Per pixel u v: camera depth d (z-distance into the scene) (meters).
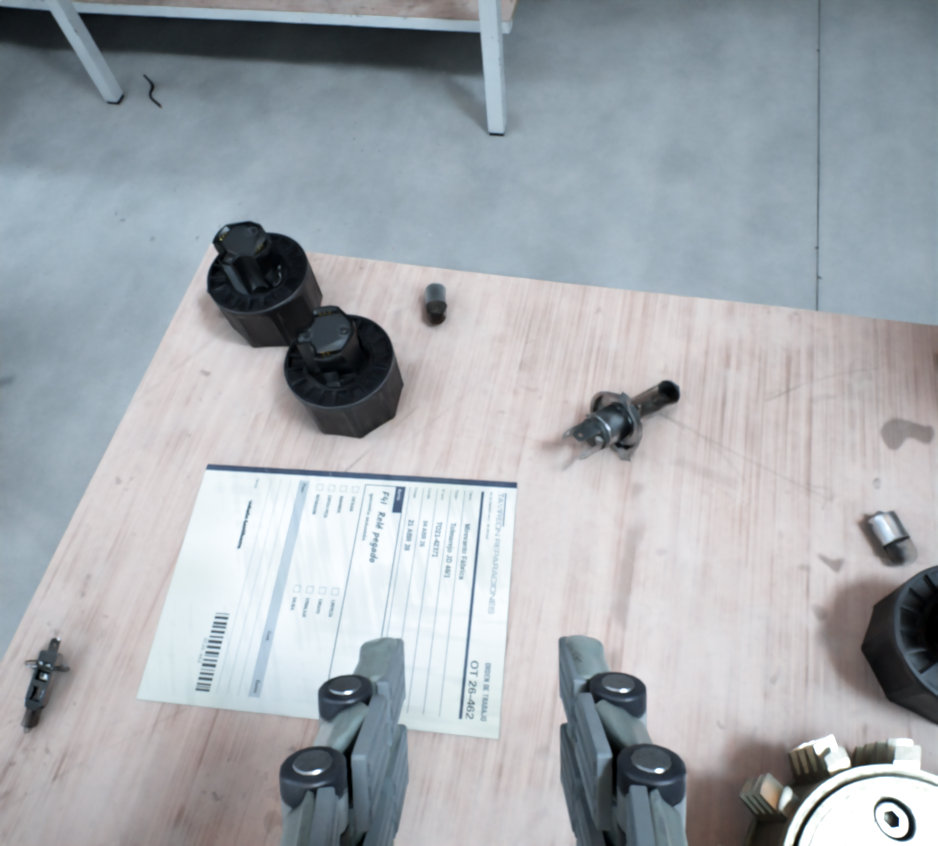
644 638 0.405
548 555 0.433
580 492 0.450
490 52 1.603
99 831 0.386
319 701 0.192
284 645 0.423
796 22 1.889
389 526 0.451
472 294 0.535
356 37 2.047
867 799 0.296
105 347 1.601
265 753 0.396
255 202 1.772
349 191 1.759
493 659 0.407
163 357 0.535
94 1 1.873
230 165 1.845
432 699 0.400
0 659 1.283
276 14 1.772
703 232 1.586
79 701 0.420
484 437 0.476
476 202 1.700
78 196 1.847
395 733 0.204
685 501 0.441
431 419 0.487
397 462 0.474
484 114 1.841
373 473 0.471
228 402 0.510
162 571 0.454
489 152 1.774
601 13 1.987
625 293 0.521
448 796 0.377
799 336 0.489
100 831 0.386
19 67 2.146
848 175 1.622
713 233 1.582
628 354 0.496
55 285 1.706
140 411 0.514
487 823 0.370
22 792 0.399
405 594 0.430
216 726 0.406
